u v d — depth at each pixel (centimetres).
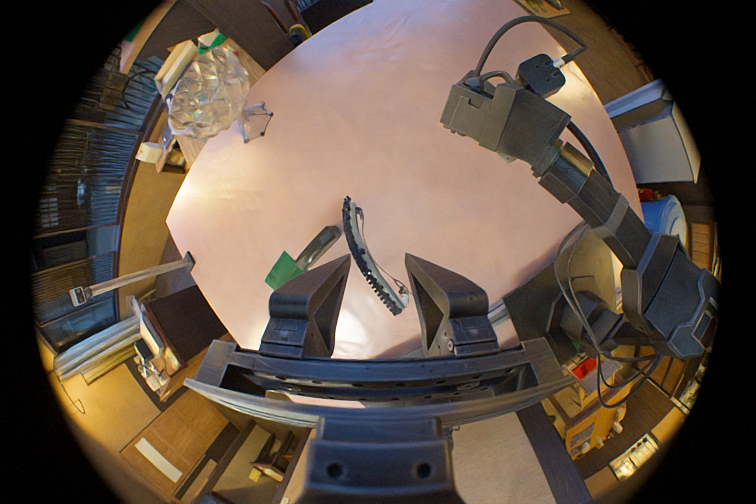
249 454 187.6
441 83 29.9
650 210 42.1
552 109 8.1
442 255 40.8
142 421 124.4
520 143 11.8
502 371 5.8
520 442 51.2
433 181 36.9
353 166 38.1
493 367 5.6
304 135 37.1
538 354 5.7
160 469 96.4
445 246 40.2
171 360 83.0
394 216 40.0
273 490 165.8
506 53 23.7
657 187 48.2
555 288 34.3
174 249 164.6
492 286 41.0
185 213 47.0
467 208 37.4
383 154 36.6
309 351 7.2
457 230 38.9
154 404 161.0
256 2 13.5
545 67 9.0
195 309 112.6
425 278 9.9
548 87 10.1
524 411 62.3
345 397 7.4
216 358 5.8
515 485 36.1
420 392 7.3
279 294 7.5
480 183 35.5
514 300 36.5
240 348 6.6
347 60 30.3
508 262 39.0
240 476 149.7
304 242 44.1
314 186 40.2
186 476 122.8
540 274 34.1
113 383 112.8
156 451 112.0
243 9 13.6
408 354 43.3
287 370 5.8
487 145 14.0
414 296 12.5
